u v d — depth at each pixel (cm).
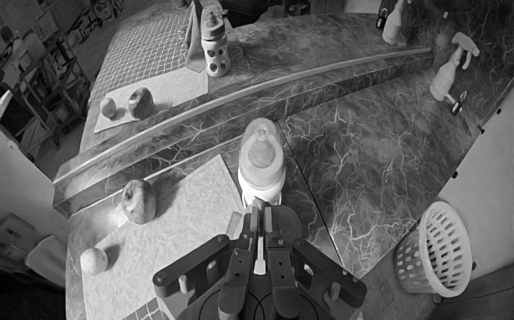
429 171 35.7
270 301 8.7
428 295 95.3
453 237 84.2
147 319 23.7
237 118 37.2
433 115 44.6
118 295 24.9
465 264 69.8
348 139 40.0
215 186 34.9
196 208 32.9
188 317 7.4
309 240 30.6
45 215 33.0
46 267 36.2
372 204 32.9
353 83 44.9
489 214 61.4
